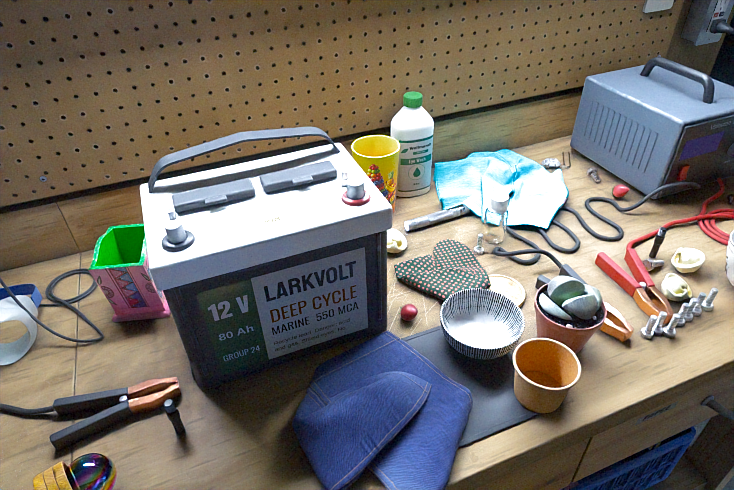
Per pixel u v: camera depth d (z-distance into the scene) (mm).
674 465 1167
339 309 635
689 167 880
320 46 801
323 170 613
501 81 971
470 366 646
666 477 1201
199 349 583
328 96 854
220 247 520
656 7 1004
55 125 722
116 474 520
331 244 567
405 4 815
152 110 760
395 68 872
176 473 549
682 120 818
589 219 887
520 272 785
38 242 815
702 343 668
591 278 771
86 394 608
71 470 498
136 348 687
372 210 565
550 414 593
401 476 528
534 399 576
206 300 549
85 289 781
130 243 737
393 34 836
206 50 742
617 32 1009
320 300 614
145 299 709
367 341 678
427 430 562
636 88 922
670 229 859
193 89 766
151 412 609
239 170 641
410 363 648
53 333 683
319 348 664
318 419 538
